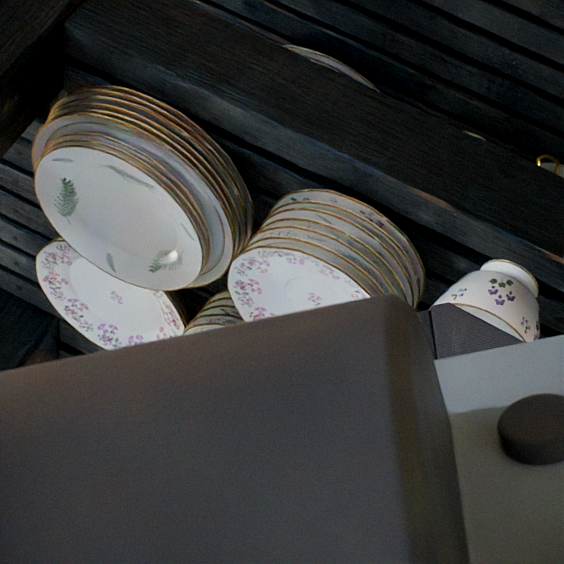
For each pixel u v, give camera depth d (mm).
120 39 1127
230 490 67
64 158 1143
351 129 1105
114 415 74
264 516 66
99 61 1141
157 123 1117
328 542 64
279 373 74
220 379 75
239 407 72
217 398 73
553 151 1502
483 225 1071
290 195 1119
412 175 1087
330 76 1135
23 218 1360
